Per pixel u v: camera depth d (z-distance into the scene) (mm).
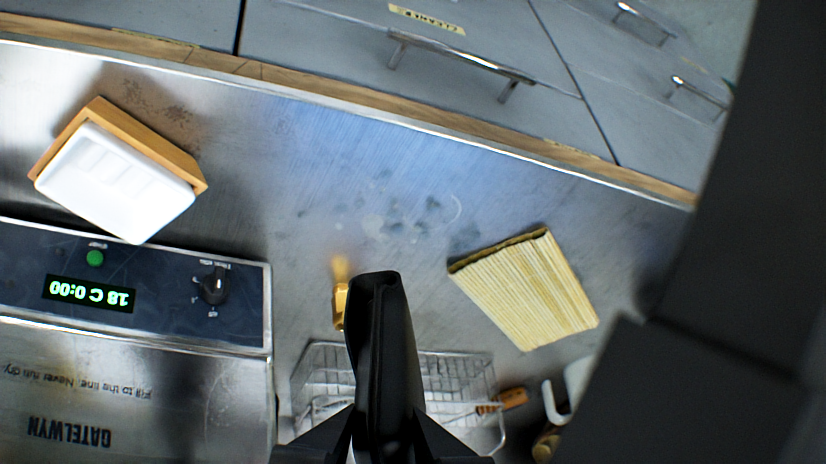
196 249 589
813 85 57
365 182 546
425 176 550
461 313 747
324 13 613
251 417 487
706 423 54
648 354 62
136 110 445
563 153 587
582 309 761
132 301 500
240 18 598
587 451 64
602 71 846
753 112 63
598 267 707
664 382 60
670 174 728
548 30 854
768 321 55
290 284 655
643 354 63
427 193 568
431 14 711
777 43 62
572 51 842
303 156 512
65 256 494
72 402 422
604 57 892
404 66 601
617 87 832
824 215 52
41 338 441
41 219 521
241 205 548
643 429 59
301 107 470
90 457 403
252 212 558
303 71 524
